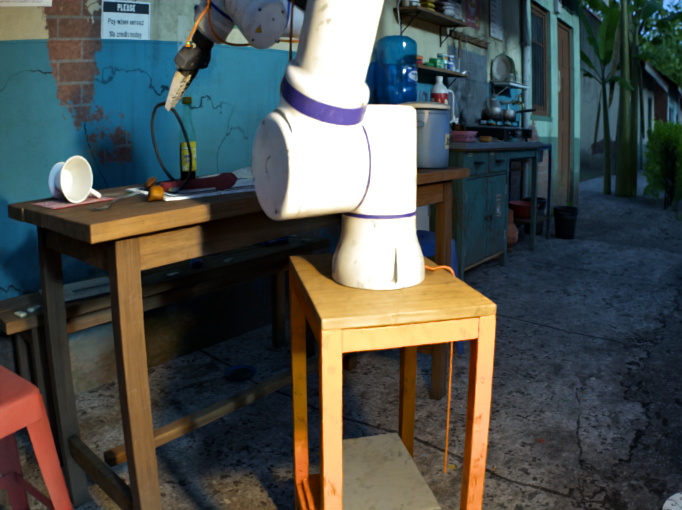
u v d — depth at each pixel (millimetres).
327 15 891
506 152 4250
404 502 1163
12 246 1947
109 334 2355
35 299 1748
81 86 2127
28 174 1977
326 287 1132
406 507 1146
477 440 1053
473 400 1044
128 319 1123
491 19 5113
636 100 9188
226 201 1263
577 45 7703
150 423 1185
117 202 1294
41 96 1983
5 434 994
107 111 2244
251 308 3043
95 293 1807
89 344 2274
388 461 1320
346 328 962
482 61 5023
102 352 2331
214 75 2690
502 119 4493
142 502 1175
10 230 1934
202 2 1253
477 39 4872
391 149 1088
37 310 1637
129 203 1269
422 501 1164
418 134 2084
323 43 910
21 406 1038
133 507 1203
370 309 999
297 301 1382
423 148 2089
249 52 2852
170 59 2473
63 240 1299
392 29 3850
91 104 2177
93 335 2288
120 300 1104
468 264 3858
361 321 965
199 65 1331
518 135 4553
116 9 2211
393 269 1127
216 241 1310
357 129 997
